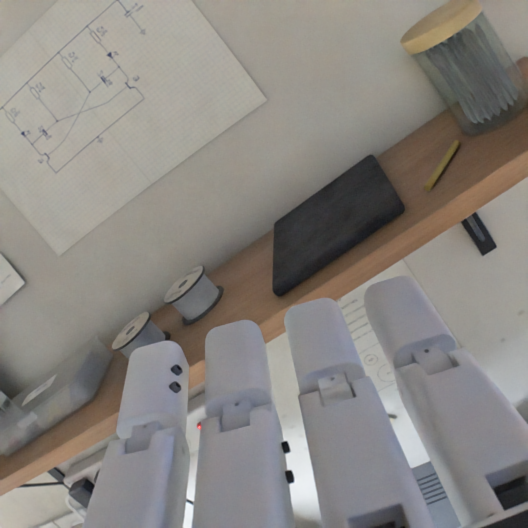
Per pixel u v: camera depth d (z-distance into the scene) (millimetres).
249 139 565
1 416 658
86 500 754
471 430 82
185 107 553
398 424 716
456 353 105
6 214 623
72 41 530
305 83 535
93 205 609
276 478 87
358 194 482
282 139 562
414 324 118
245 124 558
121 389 534
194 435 705
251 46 523
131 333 541
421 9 493
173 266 636
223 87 541
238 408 113
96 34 525
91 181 596
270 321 440
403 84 527
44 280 659
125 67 539
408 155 504
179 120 559
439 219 391
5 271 655
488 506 66
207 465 94
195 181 589
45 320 686
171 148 573
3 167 595
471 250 599
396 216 422
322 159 568
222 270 608
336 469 84
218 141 568
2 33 529
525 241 589
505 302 624
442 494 592
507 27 490
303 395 110
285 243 510
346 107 543
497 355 658
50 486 836
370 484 78
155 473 96
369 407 97
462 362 101
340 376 114
